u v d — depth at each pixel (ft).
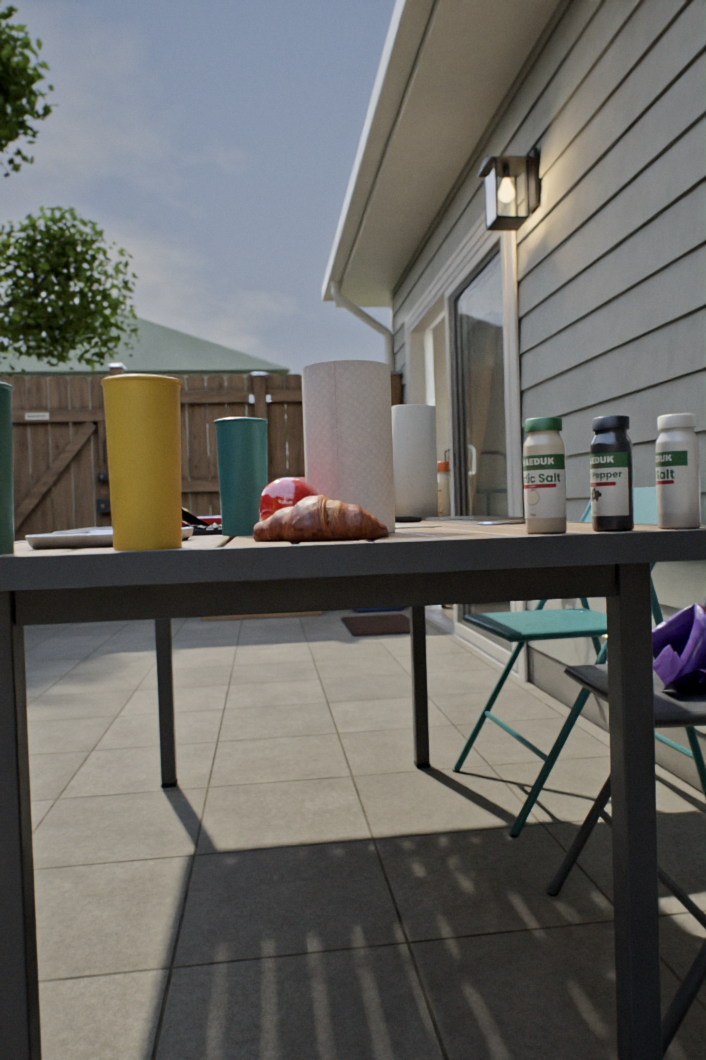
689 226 6.003
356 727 8.242
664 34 6.301
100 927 4.392
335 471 3.160
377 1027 3.469
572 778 6.511
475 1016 3.522
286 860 5.157
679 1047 3.280
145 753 7.580
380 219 14.457
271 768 7.015
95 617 2.588
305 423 3.279
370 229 14.958
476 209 11.719
